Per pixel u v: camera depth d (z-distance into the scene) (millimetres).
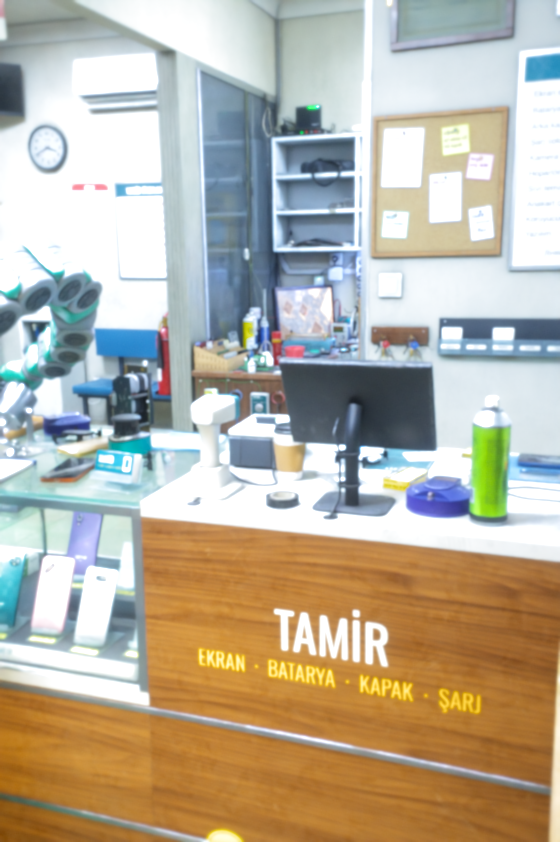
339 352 5045
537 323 2742
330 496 1462
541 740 1308
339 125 5277
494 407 1304
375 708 1393
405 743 1388
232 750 1507
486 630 1300
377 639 1366
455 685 1336
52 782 1665
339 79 5221
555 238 2665
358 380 1376
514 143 2660
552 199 2645
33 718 1649
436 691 1350
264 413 4266
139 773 1588
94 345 6206
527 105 2615
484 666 1313
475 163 2698
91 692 1588
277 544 1392
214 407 1460
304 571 1385
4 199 6201
